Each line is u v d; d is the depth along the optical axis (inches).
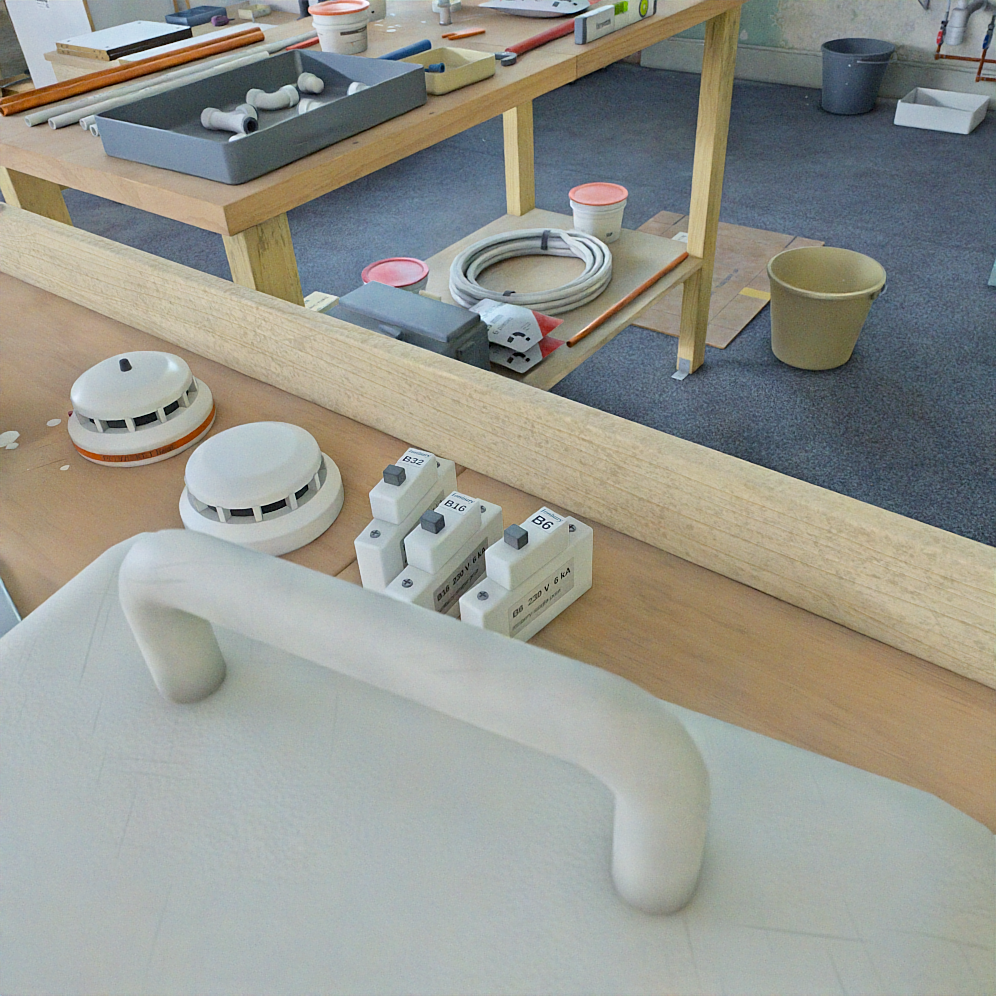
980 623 16.49
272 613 5.75
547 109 166.48
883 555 16.99
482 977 5.44
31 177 53.95
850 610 18.18
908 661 17.80
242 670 7.42
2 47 192.04
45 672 7.52
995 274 102.35
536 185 136.78
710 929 5.58
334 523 22.04
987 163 133.87
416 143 47.24
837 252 92.96
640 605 19.36
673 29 63.99
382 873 5.98
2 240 33.17
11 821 6.44
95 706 7.21
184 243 126.68
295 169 42.23
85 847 6.25
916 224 118.45
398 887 5.90
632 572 20.15
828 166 136.40
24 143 47.72
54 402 27.14
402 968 5.50
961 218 119.16
